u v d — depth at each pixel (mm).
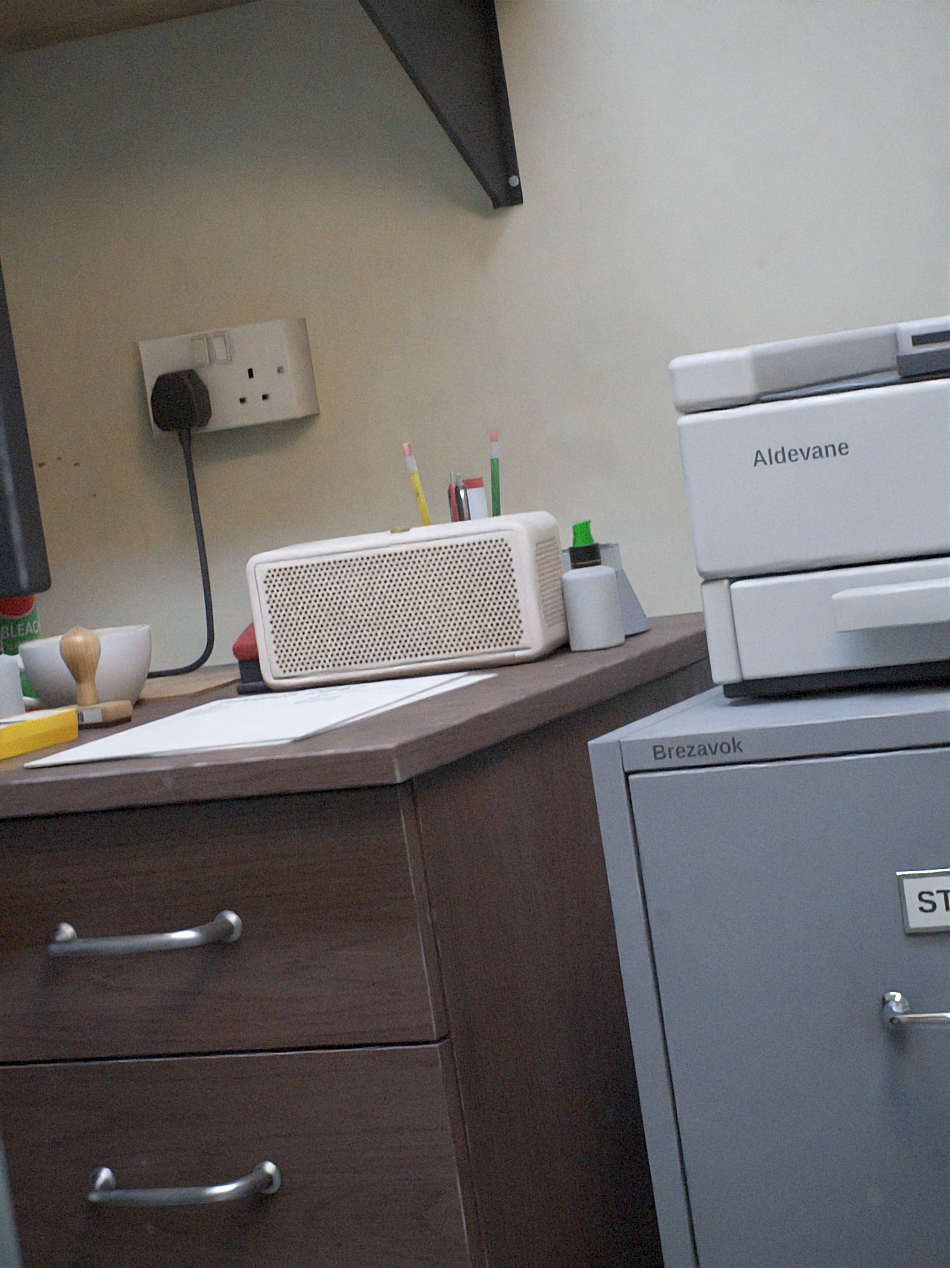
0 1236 371
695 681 2477
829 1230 1989
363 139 2714
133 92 2802
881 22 2512
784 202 2565
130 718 2401
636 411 2642
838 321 2559
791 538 2044
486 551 2389
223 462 2812
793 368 2112
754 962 1986
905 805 1932
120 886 2104
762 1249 2010
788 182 2561
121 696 2488
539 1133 2139
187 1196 2062
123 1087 2124
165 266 2811
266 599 2442
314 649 2435
